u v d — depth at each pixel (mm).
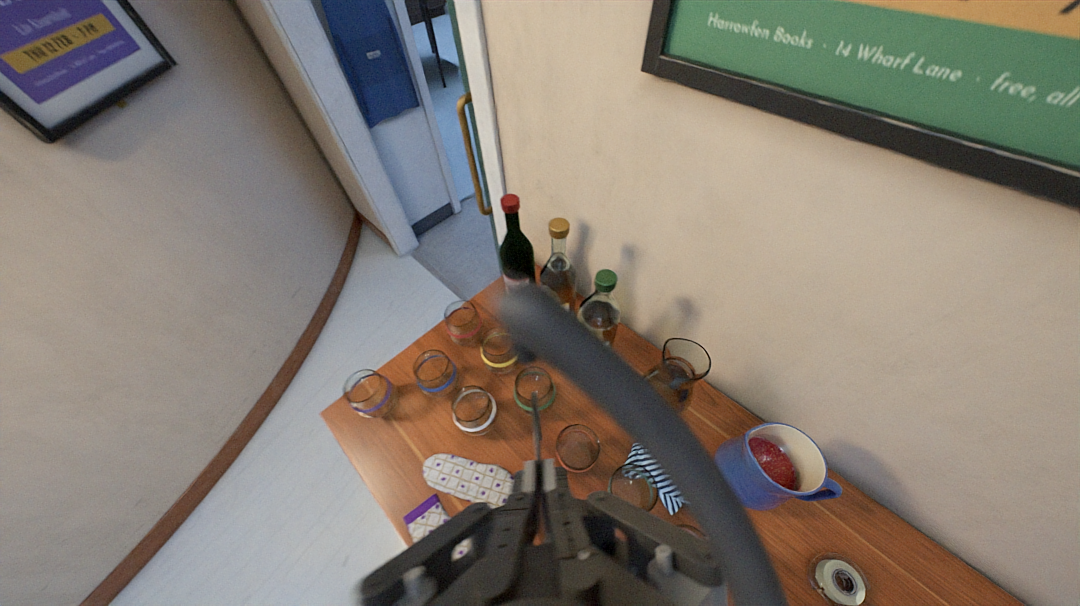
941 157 290
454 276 2069
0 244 832
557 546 117
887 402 482
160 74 1087
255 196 1464
